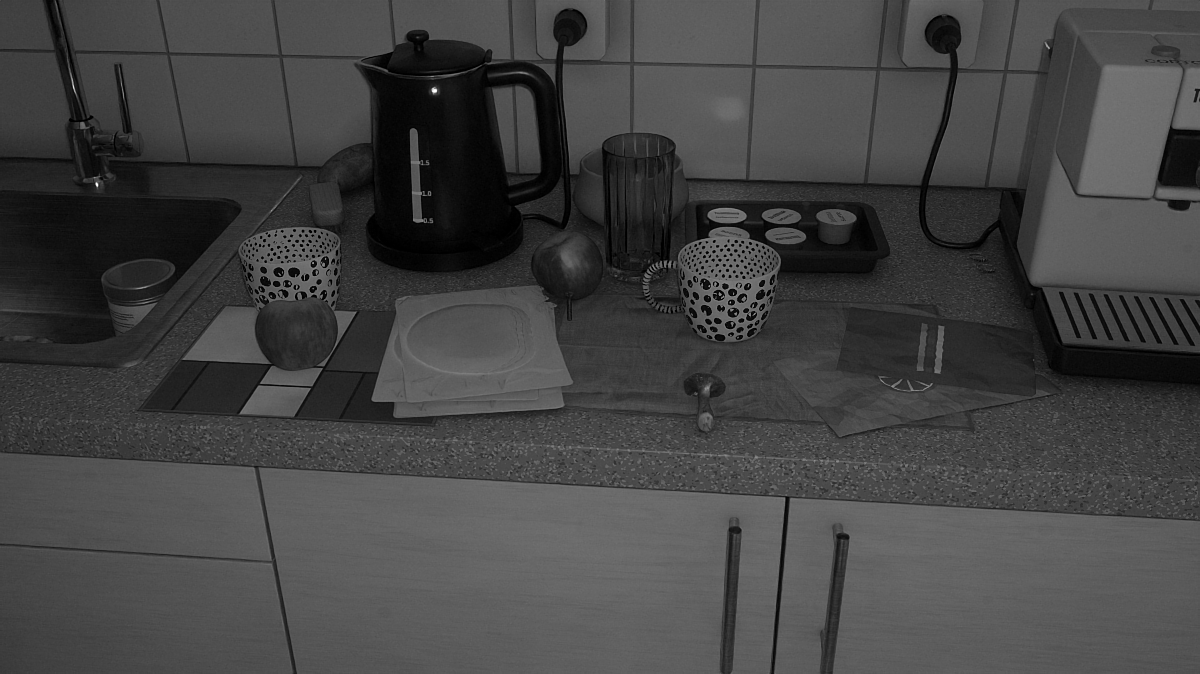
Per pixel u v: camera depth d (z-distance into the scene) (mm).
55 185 1524
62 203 1508
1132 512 973
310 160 1569
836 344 1146
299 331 1076
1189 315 1108
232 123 1554
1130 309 1121
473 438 1014
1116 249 1141
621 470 1008
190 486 1121
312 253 1230
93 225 1517
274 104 1534
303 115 1538
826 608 1111
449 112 1234
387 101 1243
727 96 1464
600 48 1400
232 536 1147
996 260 1308
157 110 1557
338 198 1393
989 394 1064
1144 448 991
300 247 1229
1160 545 1034
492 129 1282
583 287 1209
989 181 1482
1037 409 1044
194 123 1560
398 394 1054
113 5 1491
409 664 1208
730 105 1469
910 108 1447
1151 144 983
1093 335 1077
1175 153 981
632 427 1026
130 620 1220
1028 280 1185
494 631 1172
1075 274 1160
